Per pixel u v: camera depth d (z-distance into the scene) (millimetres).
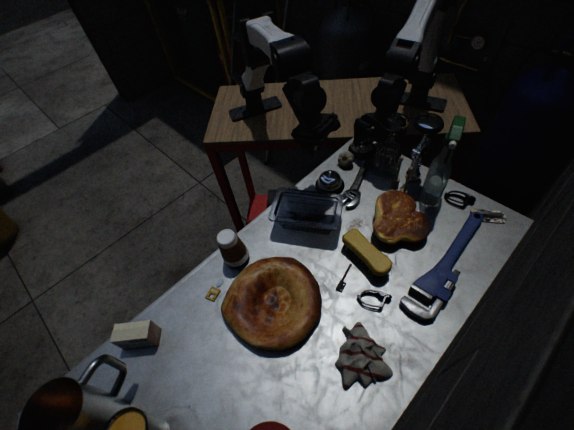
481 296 725
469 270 764
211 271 823
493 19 1450
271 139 1154
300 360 679
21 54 3714
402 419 560
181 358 703
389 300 732
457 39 1565
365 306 733
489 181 1580
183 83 2983
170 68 3036
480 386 259
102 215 2149
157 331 723
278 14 2312
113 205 2194
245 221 2016
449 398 331
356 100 1245
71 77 3293
